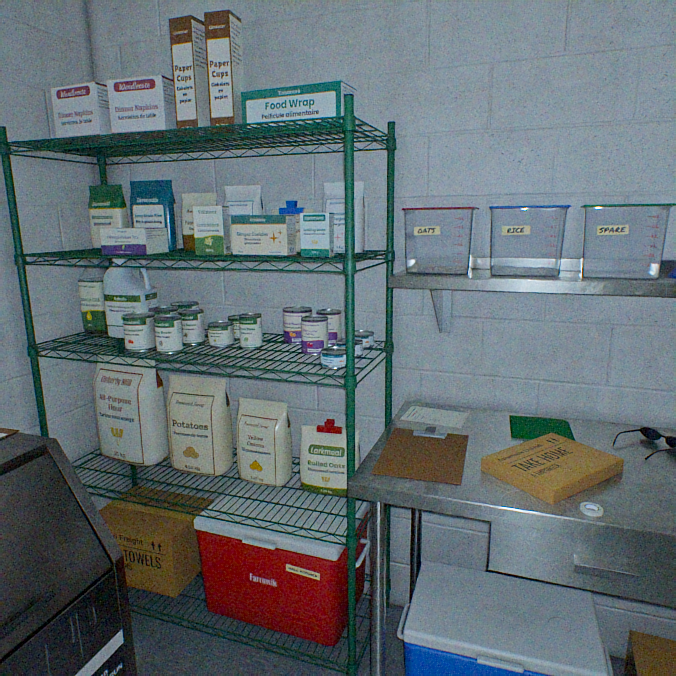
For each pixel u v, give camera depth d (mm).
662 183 1561
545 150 1646
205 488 2388
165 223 1946
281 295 2057
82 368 2174
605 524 1163
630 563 1190
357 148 1805
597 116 1581
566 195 1652
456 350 1872
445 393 1918
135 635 2033
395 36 1722
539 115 1631
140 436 2047
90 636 1312
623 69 1535
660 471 1394
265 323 2107
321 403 2098
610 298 1672
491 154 1700
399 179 1814
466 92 1686
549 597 1669
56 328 2042
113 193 2017
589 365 1734
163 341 1757
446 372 1901
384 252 1885
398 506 2079
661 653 1608
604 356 1713
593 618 1580
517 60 1620
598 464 1358
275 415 1886
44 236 1965
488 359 1840
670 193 1560
